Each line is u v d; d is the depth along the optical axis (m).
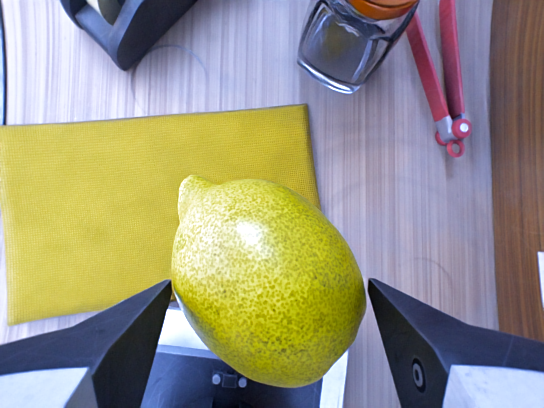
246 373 0.126
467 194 0.310
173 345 0.256
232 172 0.285
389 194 0.302
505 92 0.300
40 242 0.265
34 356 0.084
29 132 0.271
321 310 0.116
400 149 0.306
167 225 0.276
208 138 0.286
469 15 0.323
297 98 0.299
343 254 0.130
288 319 0.113
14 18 0.279
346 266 0.127
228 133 0.288
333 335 0.119
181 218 0.150
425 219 0.304
